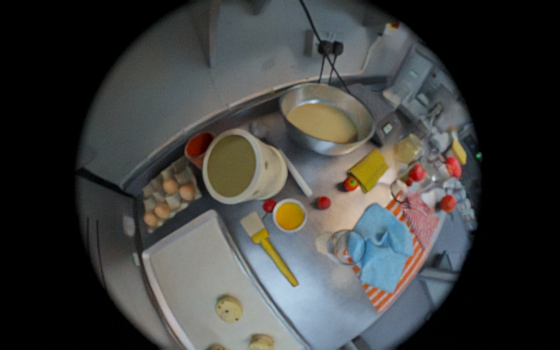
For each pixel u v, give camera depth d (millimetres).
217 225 293
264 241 262
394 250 217
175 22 92
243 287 236
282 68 325
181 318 187
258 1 110
